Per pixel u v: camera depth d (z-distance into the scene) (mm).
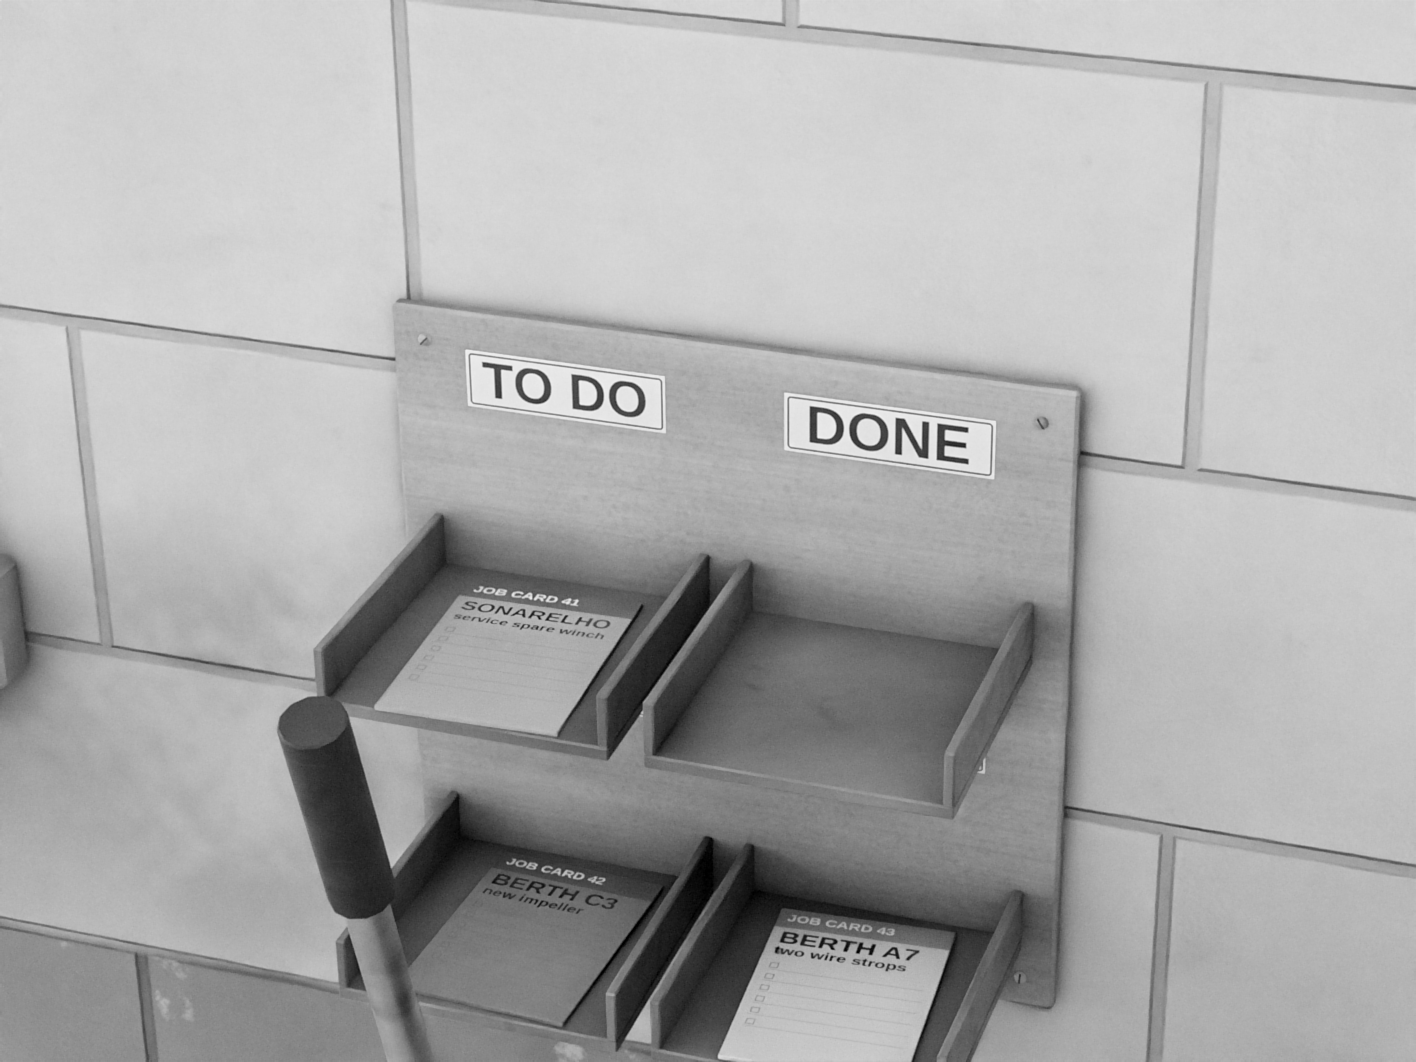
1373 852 1833
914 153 1736
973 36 1696
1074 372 1762
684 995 1855
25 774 2130
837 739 1753
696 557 1877
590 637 1847
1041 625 1823
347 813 1466
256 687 2037
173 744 2079
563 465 1878
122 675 2068
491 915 1939
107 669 2069
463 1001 1864
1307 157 1667
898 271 1769
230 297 1916
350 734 1447
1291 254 1693
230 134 1867
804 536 1847
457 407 1884
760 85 1747
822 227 1772
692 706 1784
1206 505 1771
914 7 1700
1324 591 1771
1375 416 1717
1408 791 1809
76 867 2152
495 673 1812
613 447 1862
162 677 2058
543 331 1843
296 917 2109
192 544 2004
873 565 1841
